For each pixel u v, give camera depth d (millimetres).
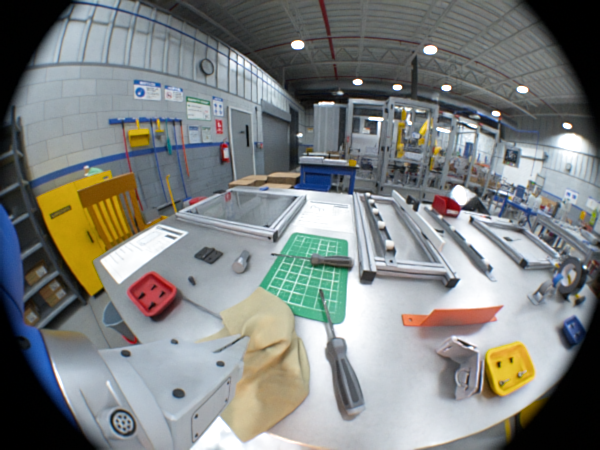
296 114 6799
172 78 1436
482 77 2938
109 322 479
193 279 288
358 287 291
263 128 4417
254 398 114
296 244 430
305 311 243
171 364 51
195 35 1405
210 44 1757
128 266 285
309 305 254
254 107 3630
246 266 347
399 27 2585
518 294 157
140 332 154
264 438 115
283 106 5396
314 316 233
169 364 50
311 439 72
